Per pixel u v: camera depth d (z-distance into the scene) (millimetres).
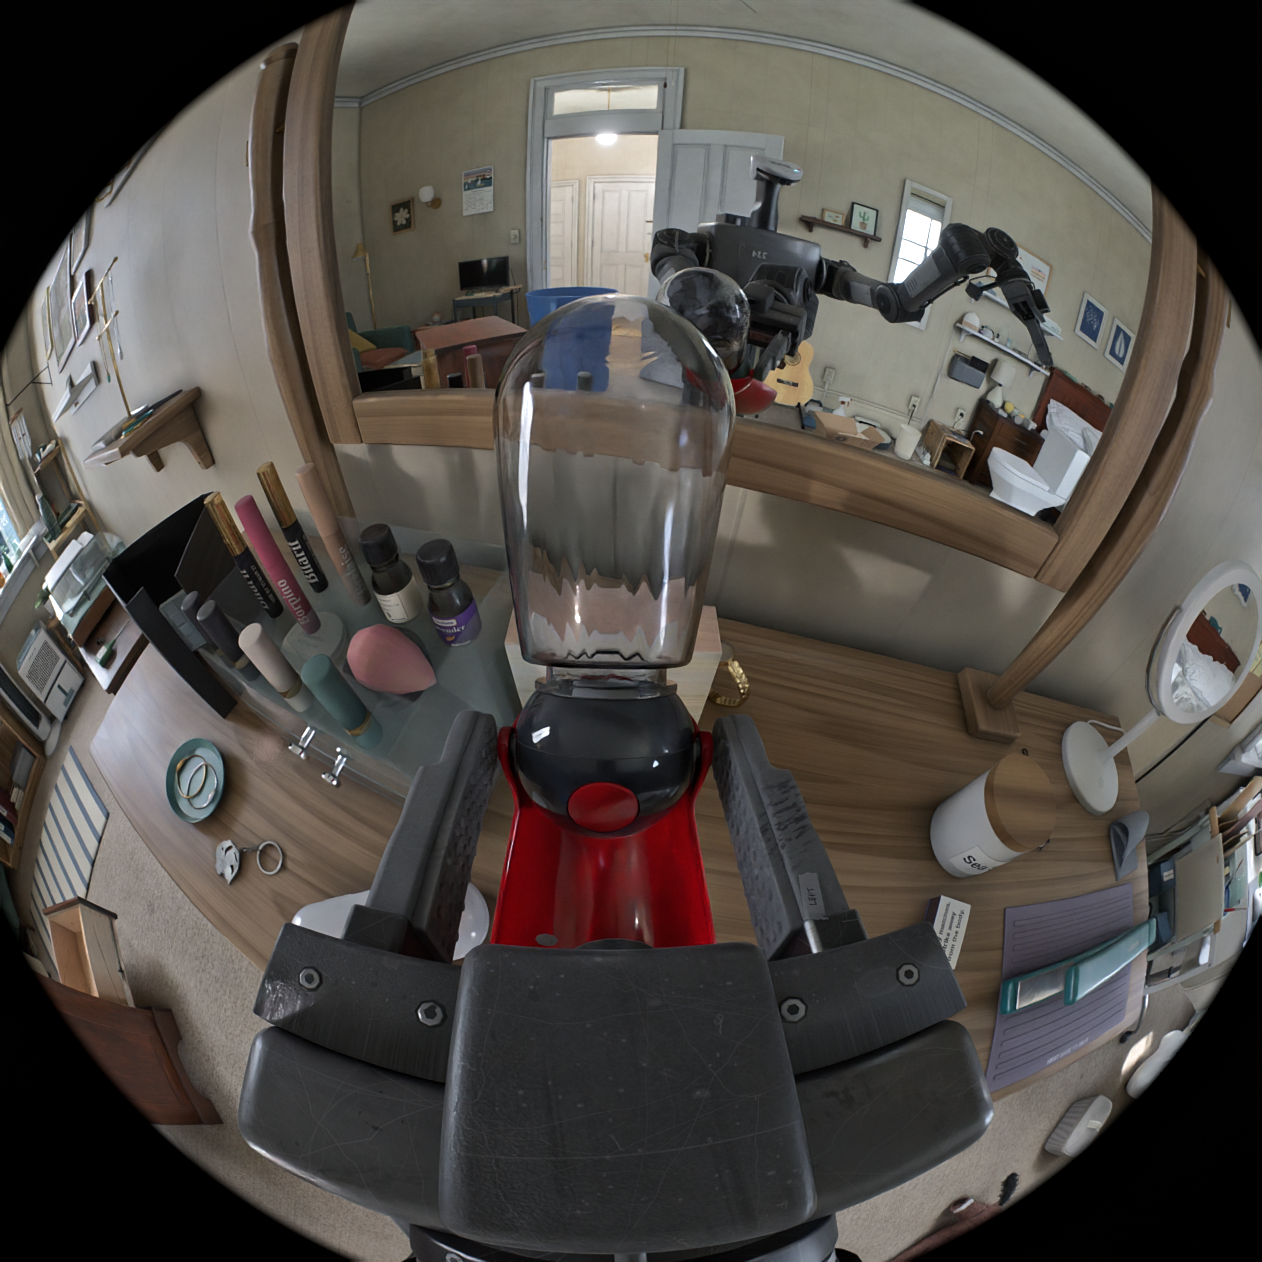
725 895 276
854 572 393
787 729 367
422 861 77
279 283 201
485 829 299
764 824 93
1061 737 353
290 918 225
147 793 249
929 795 322
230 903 215
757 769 109
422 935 65
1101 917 198
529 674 276
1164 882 372
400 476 440
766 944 76
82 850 561
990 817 228
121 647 579
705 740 133
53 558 829
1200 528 166
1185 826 591
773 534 389
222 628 212
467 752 110
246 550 242
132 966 409
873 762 345
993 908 244
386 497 469
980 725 346
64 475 763
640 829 119
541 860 141
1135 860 225
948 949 217
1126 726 402
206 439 447
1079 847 262
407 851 78
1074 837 271
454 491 441
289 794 292
